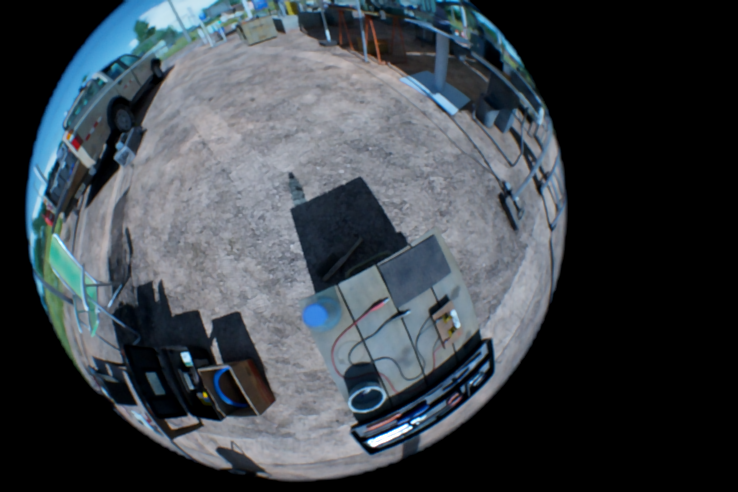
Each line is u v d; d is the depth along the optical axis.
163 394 0.510
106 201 1.852
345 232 1.033
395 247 0.938
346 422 0.535
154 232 1.331
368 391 0.335
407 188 1.056
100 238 1.569
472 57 1.925
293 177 1.248
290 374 0.757
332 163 1.234
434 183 1.027
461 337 0.325
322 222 1.084
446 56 0.977
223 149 1.520
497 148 0.988
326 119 1.425
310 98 1.590
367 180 1.134
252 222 1.172
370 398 0.320
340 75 1.711
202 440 0.441
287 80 1.836
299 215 1.129
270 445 0.472
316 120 1.440
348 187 1.140
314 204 1.139
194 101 2.183
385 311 0.439
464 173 0.997
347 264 0.961
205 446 0.388
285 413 0.630
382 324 0.425
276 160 1.338
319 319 0.263
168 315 1.009
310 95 1.613
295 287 0.964
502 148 0.971
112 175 2.114
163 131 2.050
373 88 1.524
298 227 1.100
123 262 1.294
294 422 0.586
